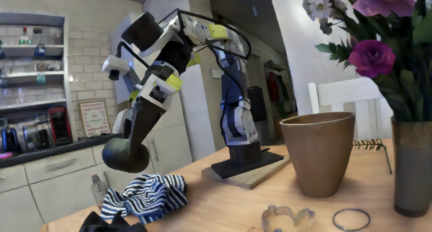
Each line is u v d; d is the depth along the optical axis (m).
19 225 0.580
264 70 3.939
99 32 1.628
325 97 0.637
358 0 0.105
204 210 0.338
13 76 0.827
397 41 0.123
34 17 0.960
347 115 0.297
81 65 1.470
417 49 0.088
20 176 0.662
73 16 1.372
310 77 1.079
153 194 0.402
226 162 0.566
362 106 0.548
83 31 1.477
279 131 3.990
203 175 0.551
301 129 0.265
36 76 1.013
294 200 0.306
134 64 1.445
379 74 0.129
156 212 0.321
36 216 0.684
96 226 0.205
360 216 0.200
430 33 0.063
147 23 0.246
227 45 0.532
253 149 0.503
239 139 0.531
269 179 0.429
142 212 0.333
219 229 0.267
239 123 0.475
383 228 0.156
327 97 0.632
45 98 1.175
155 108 0.203
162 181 0.447
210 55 1.826
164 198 0.359
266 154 0.567
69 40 1.355
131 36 0.240
